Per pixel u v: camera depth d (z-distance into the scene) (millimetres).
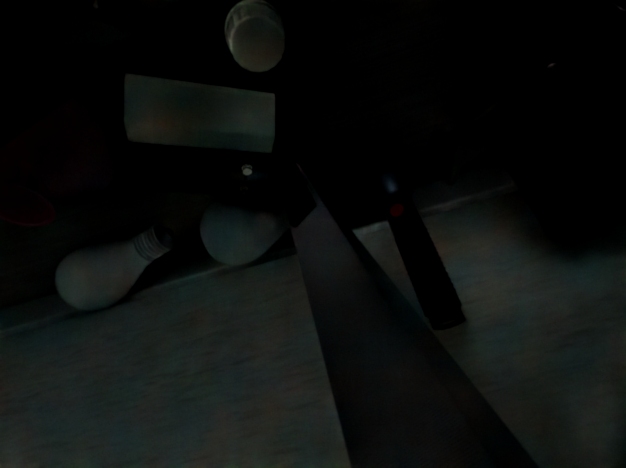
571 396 217
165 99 131
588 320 237
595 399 213
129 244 280
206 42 124
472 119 165
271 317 297
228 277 331
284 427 248
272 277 319
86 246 286
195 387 281
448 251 290
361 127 247
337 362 61
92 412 291
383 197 253
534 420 215
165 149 160
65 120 158
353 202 320
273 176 272
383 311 59
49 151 164
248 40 116
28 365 334
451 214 308
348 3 177
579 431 207
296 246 91
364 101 229
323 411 247
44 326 356
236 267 323
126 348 317
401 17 187
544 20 172
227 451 249
